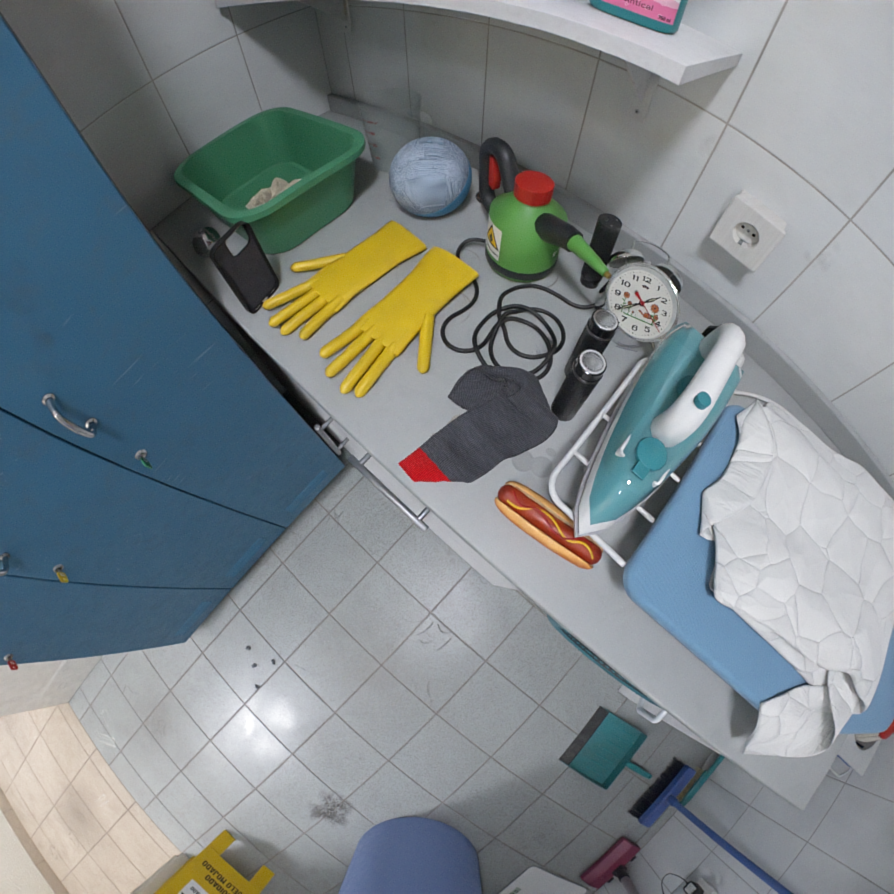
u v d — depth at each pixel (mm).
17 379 296
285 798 1055
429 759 1131
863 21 119
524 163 623
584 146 515
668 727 1154
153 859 870
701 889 609
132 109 425
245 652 1221
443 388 539
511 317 560
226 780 1057
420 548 1352
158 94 443
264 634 1245
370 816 1052
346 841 1011
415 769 1118
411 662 1236
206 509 831
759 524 364
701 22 241
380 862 793
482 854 1008
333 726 1157
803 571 332
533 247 515
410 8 437
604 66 376
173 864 819
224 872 799
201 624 1242
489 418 515
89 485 492
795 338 488
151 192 596
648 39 206
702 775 1037
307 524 1368
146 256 371
